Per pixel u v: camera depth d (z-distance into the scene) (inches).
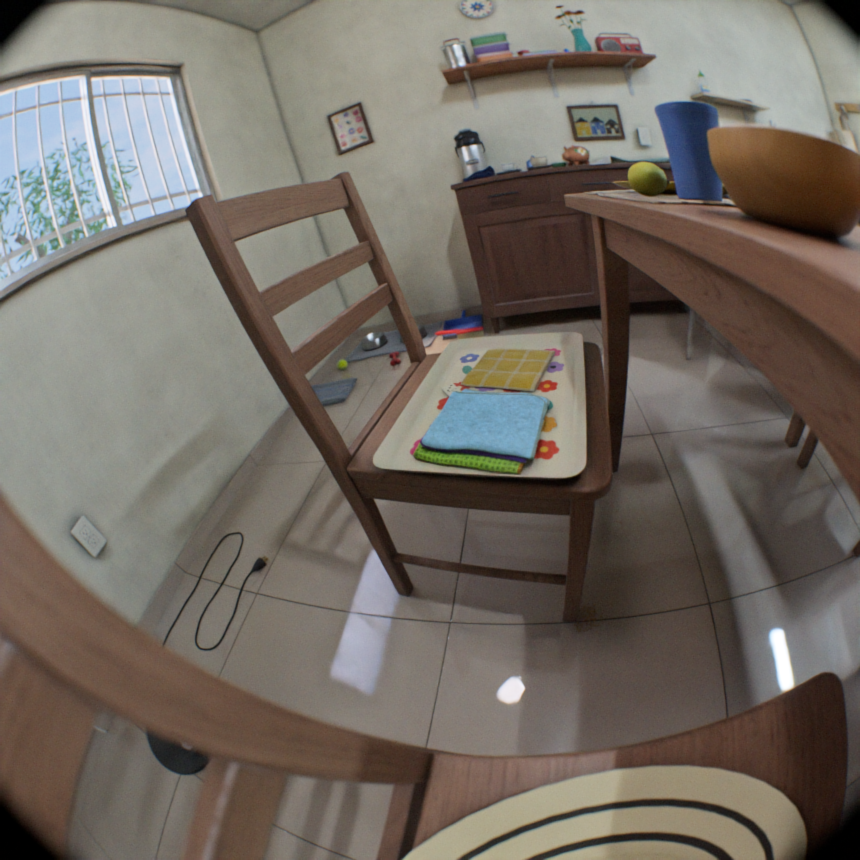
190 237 44.46
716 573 23.69
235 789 2.91
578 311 77.71
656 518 30.91
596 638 23.78
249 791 3.12
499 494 18.72
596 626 24.53
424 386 26.23
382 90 58.00
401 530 39.44
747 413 37.04
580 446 17.16
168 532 39.41
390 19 44.38
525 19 40.61
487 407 21.31
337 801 16.15
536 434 18.52
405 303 29.85
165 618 34.01
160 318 40.47
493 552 33.97
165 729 2.46
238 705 3.69
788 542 21.85
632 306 73.74
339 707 23.66
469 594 30.81
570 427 19.15
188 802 13.77
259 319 16.58
